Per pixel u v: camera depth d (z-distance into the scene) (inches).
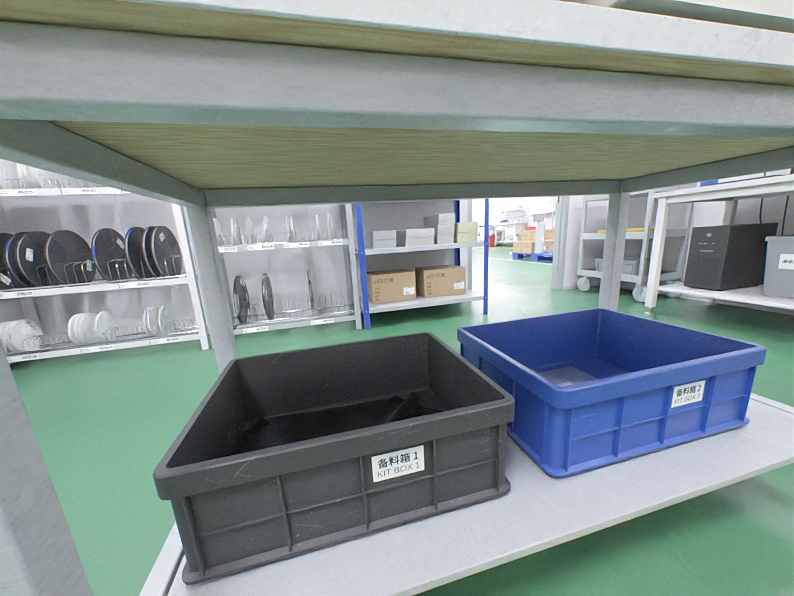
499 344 32.22
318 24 6.97
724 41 9.50
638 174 32.78
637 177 34.38
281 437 24.60
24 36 6.35
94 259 62.12
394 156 19.06
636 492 18.36
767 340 55.75
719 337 24.47
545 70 9.27
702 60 9.64
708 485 18.57
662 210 68.83
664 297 90.56
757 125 11.84
